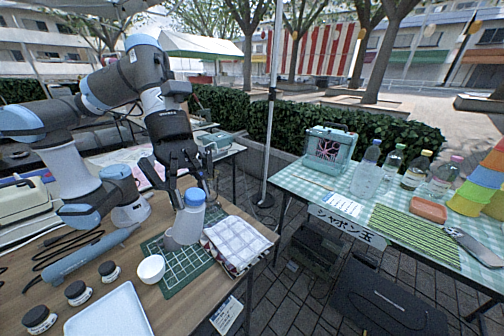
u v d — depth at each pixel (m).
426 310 1.019
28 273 0.487
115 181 0.556
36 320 0.365
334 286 1.144
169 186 0.300
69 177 0.430
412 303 1.048
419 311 1.013
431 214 0.694
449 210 0.761
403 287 1.150
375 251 1.376
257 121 2.002
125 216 0.629
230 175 2.293
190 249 0.562
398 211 0.741
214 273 0.501
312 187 0.883
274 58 1.230
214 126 1.777
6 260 0.517
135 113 2.032
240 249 0.537
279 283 1.150
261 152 2.033
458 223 0.696
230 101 2.198
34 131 0.352
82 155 2.673
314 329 0.953
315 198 0.808
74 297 0.412
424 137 1.133
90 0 2.436
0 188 0.583
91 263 0.516
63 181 0.429
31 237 0.596
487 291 0.491
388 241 0.619
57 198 0.760
